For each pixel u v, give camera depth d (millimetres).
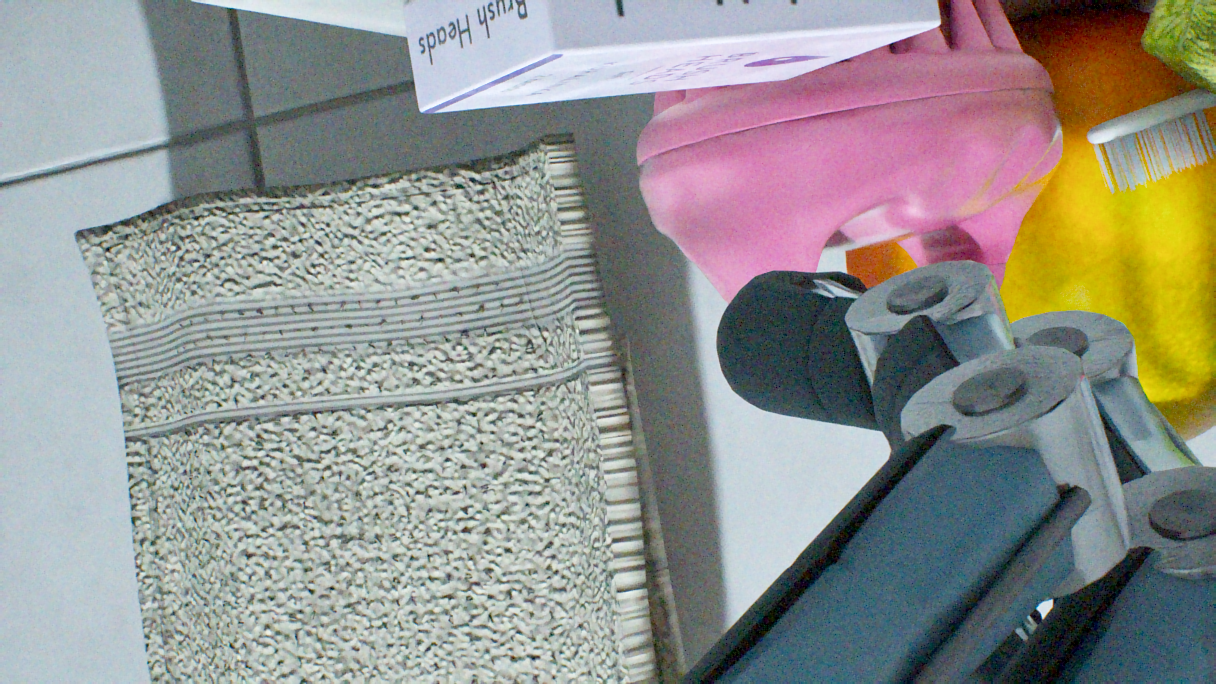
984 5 508
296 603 805
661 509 864
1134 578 203
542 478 788
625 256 865
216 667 825
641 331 864
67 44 944
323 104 907
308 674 805
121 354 847
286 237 807
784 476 847
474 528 791
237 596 812
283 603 805
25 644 963
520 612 789
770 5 411
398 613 802
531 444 789
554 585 787
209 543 820
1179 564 204
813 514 844
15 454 960
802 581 176
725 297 503
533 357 790
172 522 839
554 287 786
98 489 947
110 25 937
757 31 409
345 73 901
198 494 823
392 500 801
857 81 481
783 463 847
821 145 480
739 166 488
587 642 782
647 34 399
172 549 839
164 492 840
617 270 866
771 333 230
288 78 910
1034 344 242
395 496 800
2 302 960
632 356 866
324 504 806
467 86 416
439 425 792
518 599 789
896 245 595
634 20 398
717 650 171
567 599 786
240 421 810
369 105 899
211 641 827
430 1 424
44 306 952
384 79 896
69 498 952
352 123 901
